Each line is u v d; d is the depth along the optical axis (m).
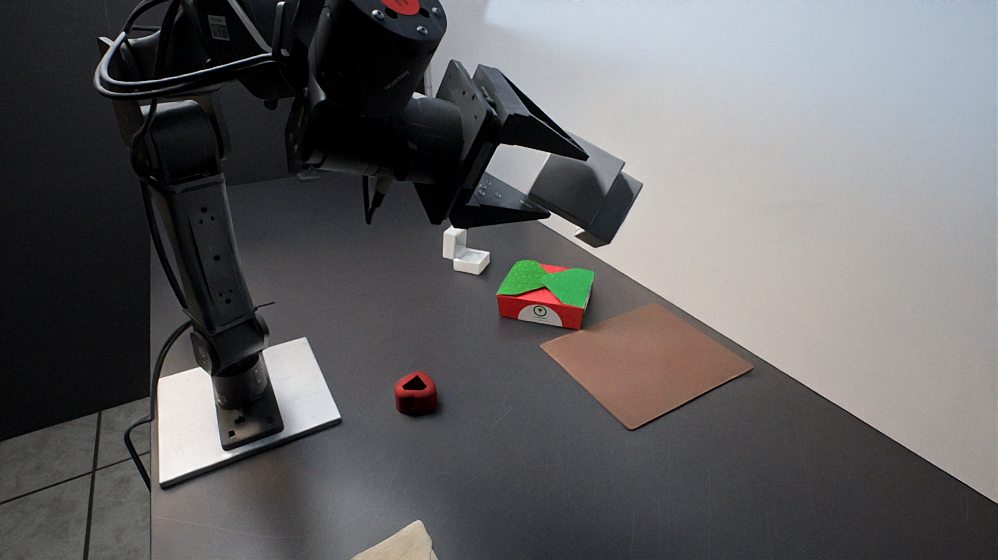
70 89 1.390
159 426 0.677
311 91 0.297
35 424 1.709
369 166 0.334
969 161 0.552
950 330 0.606
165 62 0.396
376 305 0.963
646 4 0.866
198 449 0.645
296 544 0.548
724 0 0.745
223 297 0.601
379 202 0.377
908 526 0.580
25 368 1.622
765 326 0.822
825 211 0.696
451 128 0.350
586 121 1.071
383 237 1.224
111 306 1.674
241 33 0.305
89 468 1.589
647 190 0.970
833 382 0.747
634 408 0.732
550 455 0.660
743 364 0.824
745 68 0.744
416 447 0.667
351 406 0.730
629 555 0.544
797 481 0.631
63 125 1.415
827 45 0.644
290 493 0.603
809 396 0.766
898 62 0.585
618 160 0.417
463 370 0.803
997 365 0.575
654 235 0.983
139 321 1.739
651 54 0.883
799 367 0.788
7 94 1.330
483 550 0.546
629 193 0.442
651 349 0.854
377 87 0.276
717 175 0.829
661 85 0.881
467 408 0.731
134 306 1.711
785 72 0.696
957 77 0.544
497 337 0.881
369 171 0.340
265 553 0.539
